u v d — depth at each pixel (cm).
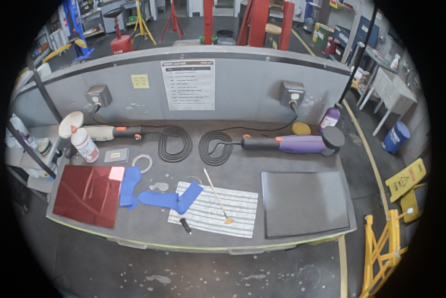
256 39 99.7
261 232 66.8
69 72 67.4
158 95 85.9
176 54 68.6
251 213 70.7
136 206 71.2
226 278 126.3
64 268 110.8
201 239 65.2
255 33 96.2
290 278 123.6
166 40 350.1
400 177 147.1
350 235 140.2
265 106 91.8
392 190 156.4
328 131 80.1
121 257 130.1
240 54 69.1
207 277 126.6
